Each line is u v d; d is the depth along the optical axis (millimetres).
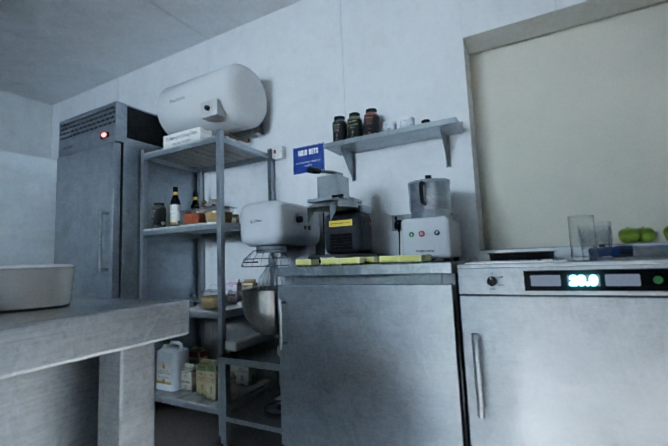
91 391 413
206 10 2655
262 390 2296
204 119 2355
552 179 2003
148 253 2485
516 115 2108
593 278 1129
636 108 1855
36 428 367
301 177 2488
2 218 3413
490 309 1260
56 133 4004
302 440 1567
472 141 2034
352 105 2347
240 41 2836
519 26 1968
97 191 2391
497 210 2120
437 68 2109
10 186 3485
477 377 1208
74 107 3872
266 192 2617
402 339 1399
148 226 2501
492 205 2134
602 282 1119
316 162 2438
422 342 1364
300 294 1622
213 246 2817
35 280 396
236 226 2218
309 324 1591
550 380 1165
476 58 2233
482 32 2008
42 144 3971
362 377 1462
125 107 2429
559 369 1156
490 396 1241
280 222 1950
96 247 2354
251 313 1917
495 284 1239
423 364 1356
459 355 1359
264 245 2009
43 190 3718
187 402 2128
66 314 345
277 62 2653
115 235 2303
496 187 2131
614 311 1103
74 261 2458
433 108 2103
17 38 2885
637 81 1860
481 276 1278
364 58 2330
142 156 2473
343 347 1509
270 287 2211
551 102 2031
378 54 2287
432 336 1348
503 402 1222
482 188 2165
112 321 362
